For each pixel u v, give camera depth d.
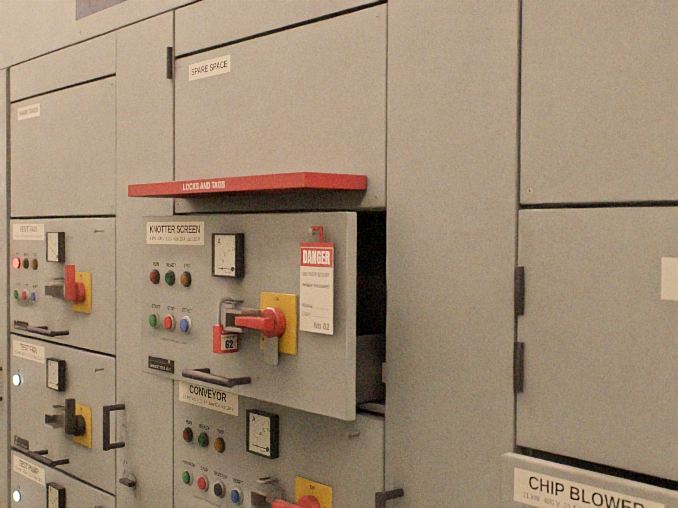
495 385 1.200
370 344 1.396
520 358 1.161
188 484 1.773
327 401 1.350
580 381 1.101
